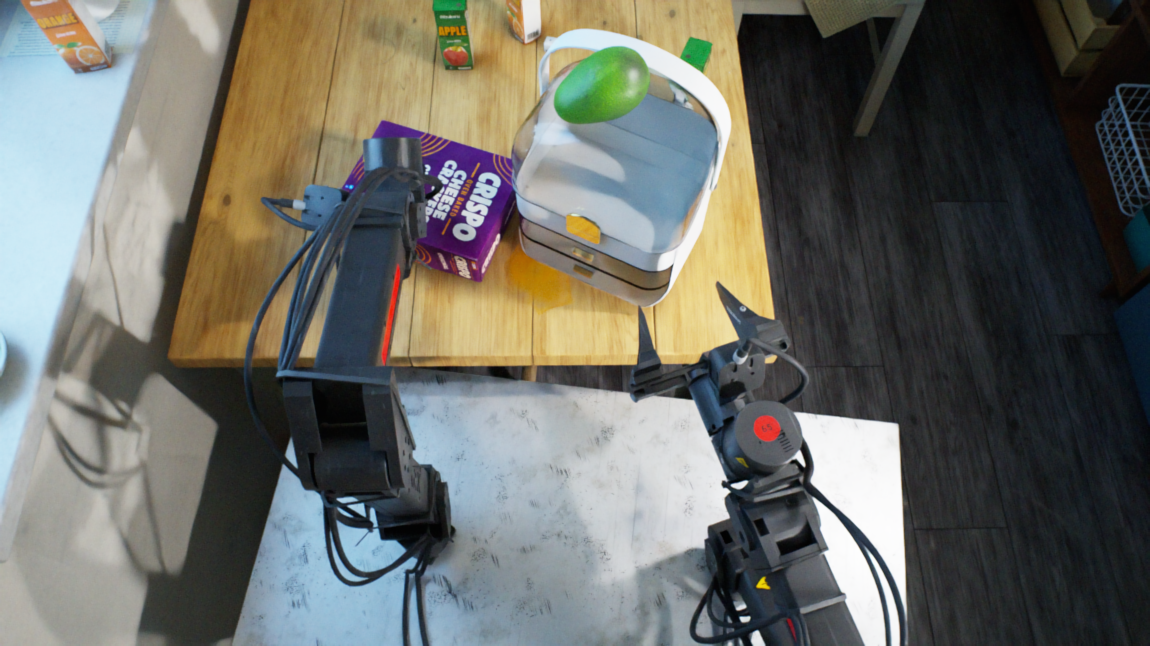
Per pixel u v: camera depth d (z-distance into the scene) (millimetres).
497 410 1125
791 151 2131
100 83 965
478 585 1022
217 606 1286
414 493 838
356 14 1342
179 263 1175
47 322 824
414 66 1290
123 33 1001
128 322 1036
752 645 901
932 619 1616
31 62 982
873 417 1806
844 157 2122
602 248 991
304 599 1016
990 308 1923
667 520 1056
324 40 1317
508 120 1239
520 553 1039
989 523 1699
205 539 1248
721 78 1273
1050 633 1601
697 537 1046
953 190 2073
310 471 690
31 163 914
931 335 1893
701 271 1120
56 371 821
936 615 1620
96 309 964
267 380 1246
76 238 868
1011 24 2330
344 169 1202
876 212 2045
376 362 688
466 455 1097
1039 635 1599
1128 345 1776
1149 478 1737
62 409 896
